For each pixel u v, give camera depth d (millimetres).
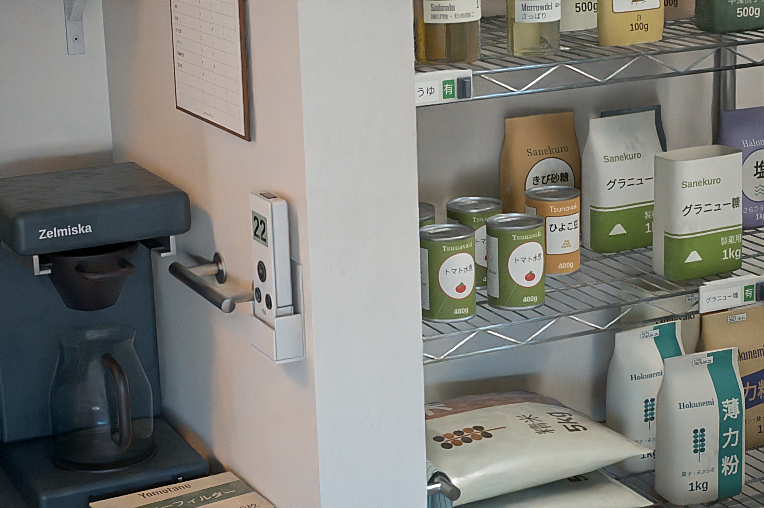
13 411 2102
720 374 2496
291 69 1717
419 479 1856
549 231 2400
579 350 2823
